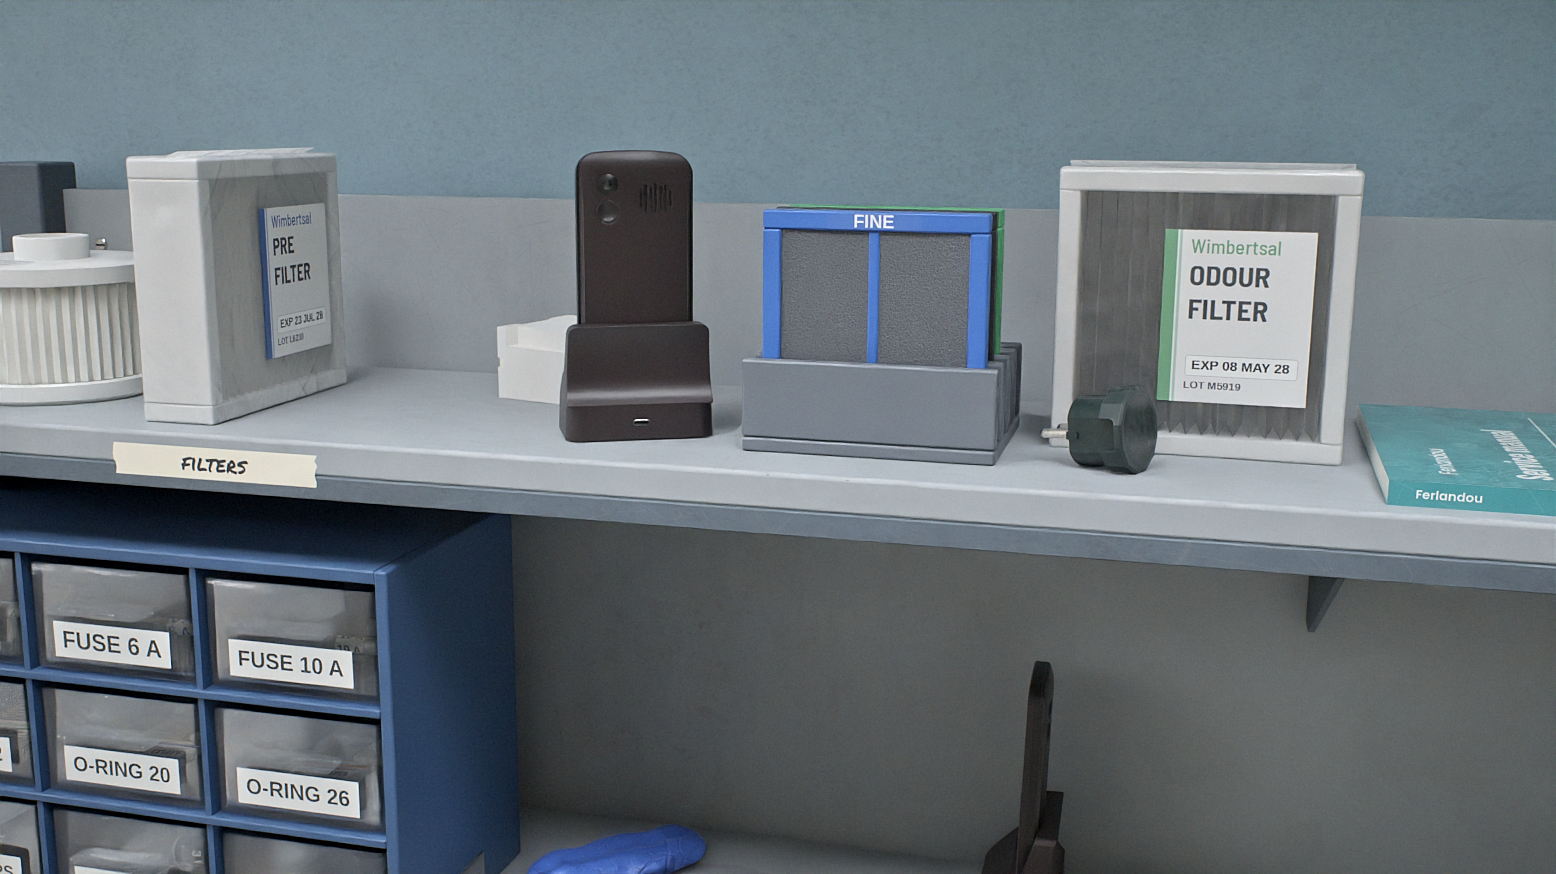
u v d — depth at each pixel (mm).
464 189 1114
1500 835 974
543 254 1068
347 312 1115
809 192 1049
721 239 1033
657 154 851
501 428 897
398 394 1004
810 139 1042
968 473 791
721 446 852
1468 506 723
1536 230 905
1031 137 1005
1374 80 946
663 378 869
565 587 1111
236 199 919
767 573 1069
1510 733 961
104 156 1185
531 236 1067
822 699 1075
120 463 889
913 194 1031
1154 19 972
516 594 1122
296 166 966
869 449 822
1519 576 705
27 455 906
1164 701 1013
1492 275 915
